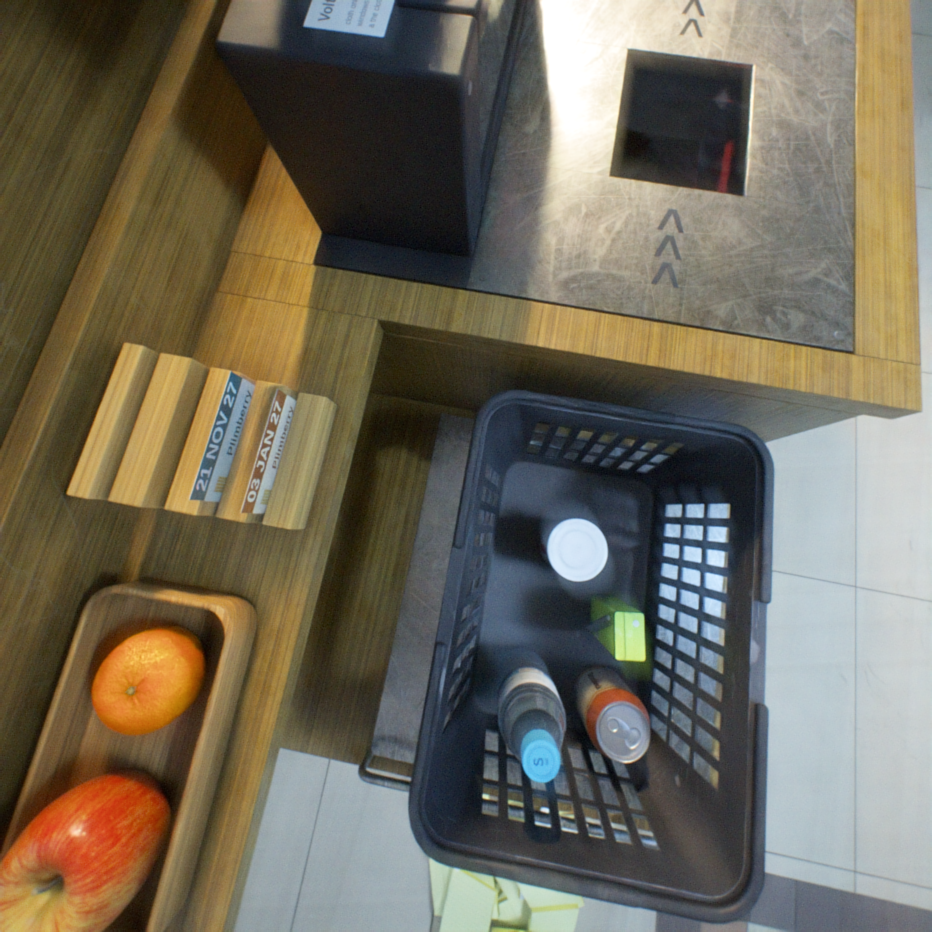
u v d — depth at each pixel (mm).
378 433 657
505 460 601
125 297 314
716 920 353
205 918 300
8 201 257
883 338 384
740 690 405
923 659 1141
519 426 515
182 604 307
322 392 380
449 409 664
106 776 294
